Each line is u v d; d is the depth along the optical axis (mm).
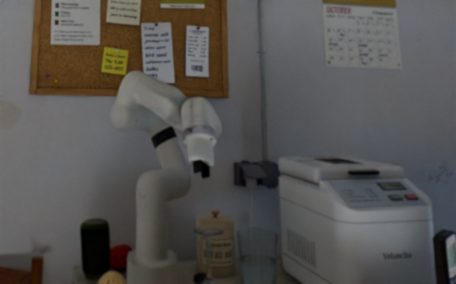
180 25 1534
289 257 1270
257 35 1597
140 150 1441
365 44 1677
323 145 1574
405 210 1099
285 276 1291
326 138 1581
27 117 1388
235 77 1552
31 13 1447
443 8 1784
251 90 1556
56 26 1444
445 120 1695
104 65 1451
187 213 1436
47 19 1445
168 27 1522
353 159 1346
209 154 1070
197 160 1063
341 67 1644
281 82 1584
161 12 1528
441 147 1670
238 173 1456
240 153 1508
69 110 1418
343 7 1686
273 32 1612
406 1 1754
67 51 1440
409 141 1647
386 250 1070
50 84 1410
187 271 1316
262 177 1398
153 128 1347
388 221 1084
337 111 1609
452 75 1737
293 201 1269
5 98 1385
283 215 1314
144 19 1511
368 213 1077
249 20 1601
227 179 1483
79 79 1432
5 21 1426
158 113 1211
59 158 1386
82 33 1458
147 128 1344
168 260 1167
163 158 1322
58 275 1327
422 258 1085
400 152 1632
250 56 1578
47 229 1343
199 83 1511
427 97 1696
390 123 1644
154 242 1154
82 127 1417
